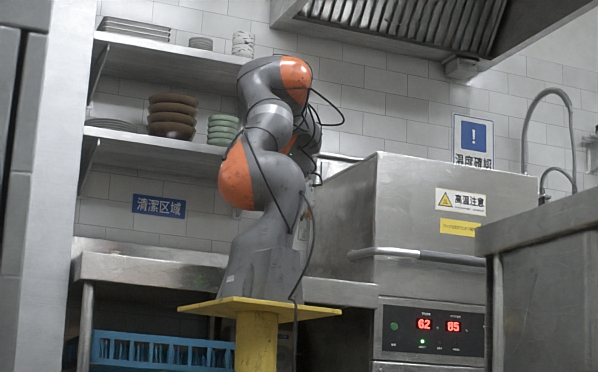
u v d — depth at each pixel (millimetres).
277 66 3107
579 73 4675
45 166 3060
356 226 3488
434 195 3465
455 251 3450
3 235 1316
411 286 3356
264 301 2632
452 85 4380
